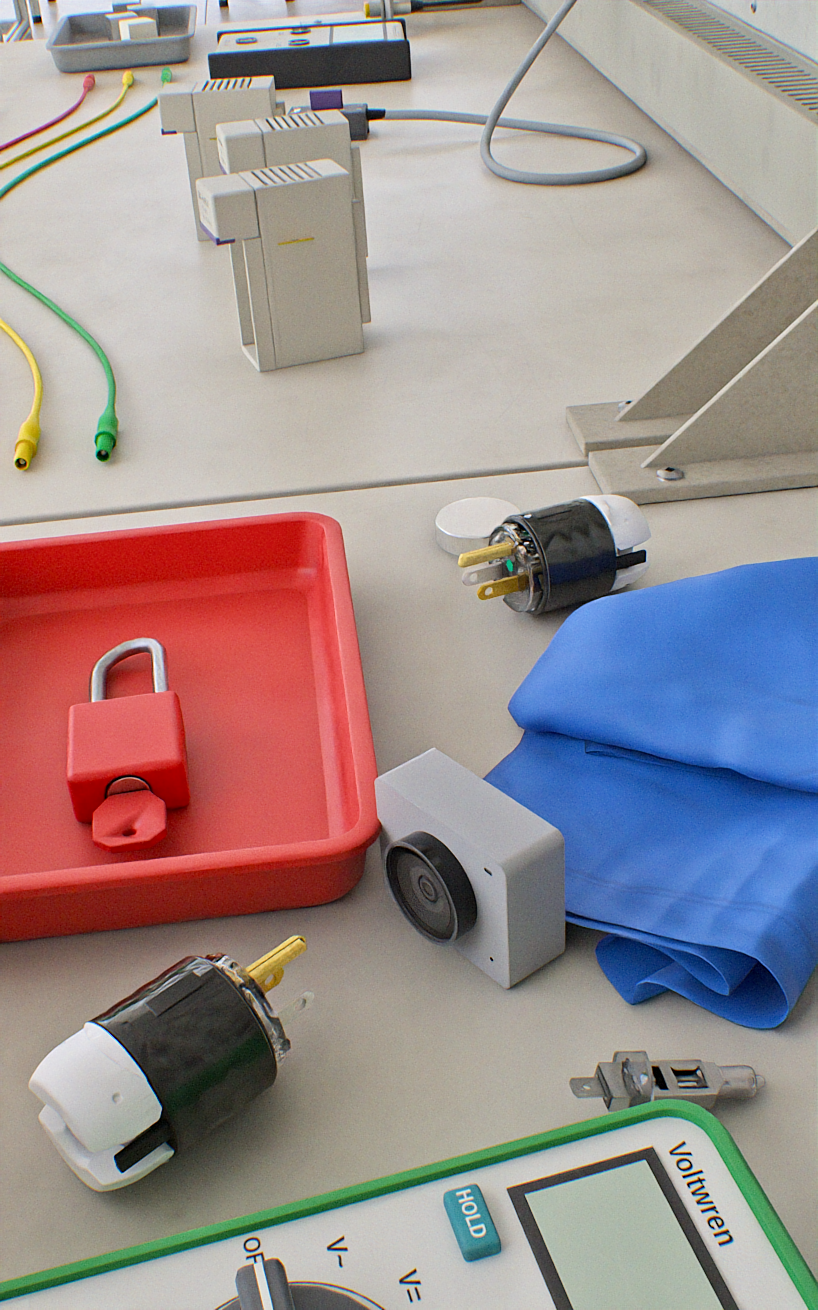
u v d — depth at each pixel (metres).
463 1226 0.297
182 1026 0.358
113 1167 0.354
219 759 0.509
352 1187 0.308
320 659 0.557
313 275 0.802
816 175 0.809
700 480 0.657
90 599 0.605
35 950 0.440
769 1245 0.293
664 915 0.416
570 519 0.566
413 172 1.157
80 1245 0.353
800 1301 0.282
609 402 0.736
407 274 0.947
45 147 1.307
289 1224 0.304
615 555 0.568
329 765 0.501
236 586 0.607
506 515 0.636
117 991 0.424
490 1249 0.294
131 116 1.374
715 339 0.698
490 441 0.724
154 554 0.602
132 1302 0.291
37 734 0.529
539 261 0.953
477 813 0.409
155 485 0.706
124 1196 0.364
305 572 0.608
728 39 1.025
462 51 1.560
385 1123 0.378
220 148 0.891
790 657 0.503
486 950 0.414
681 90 1.053
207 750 0.514
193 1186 0.366
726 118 0.957
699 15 1.109
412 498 0.677
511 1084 0.386
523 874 0.395
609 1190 0.305
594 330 0.843
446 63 1.511
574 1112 0.378
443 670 0.555
